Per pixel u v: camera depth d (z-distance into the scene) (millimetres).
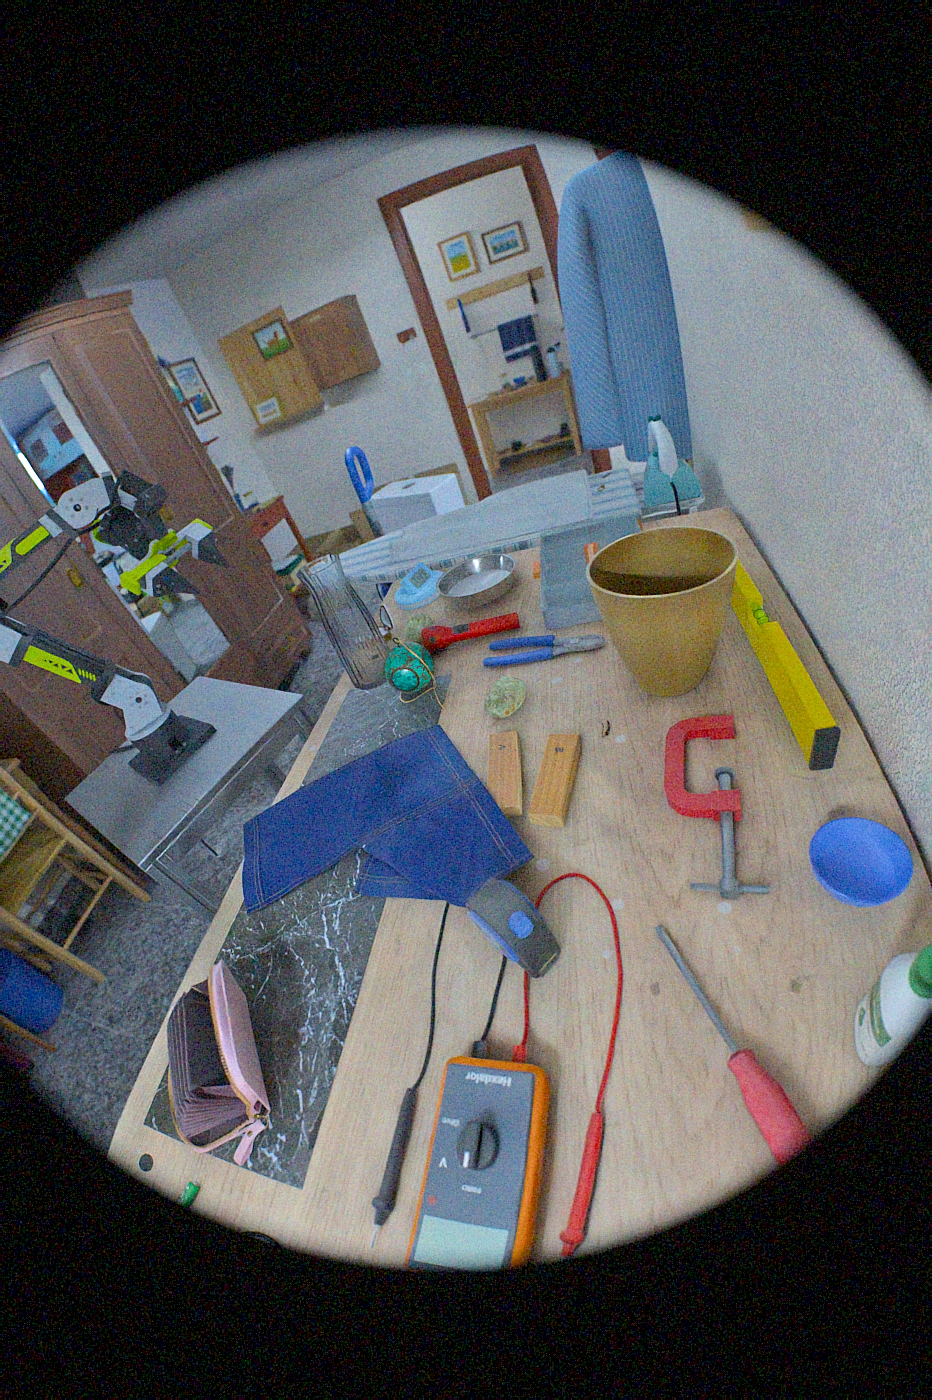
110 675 799
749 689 532
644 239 947
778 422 569
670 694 559
